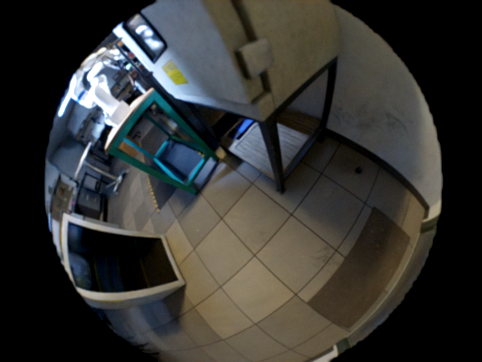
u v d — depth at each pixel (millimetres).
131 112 404
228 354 364
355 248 472
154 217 1095
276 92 203
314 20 114
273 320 456
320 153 759
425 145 171
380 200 499
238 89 174
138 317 654
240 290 598
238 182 899
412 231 306
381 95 285
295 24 113
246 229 745
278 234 668
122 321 633
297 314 434
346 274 435
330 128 713
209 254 757
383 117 352
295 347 303
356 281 391
